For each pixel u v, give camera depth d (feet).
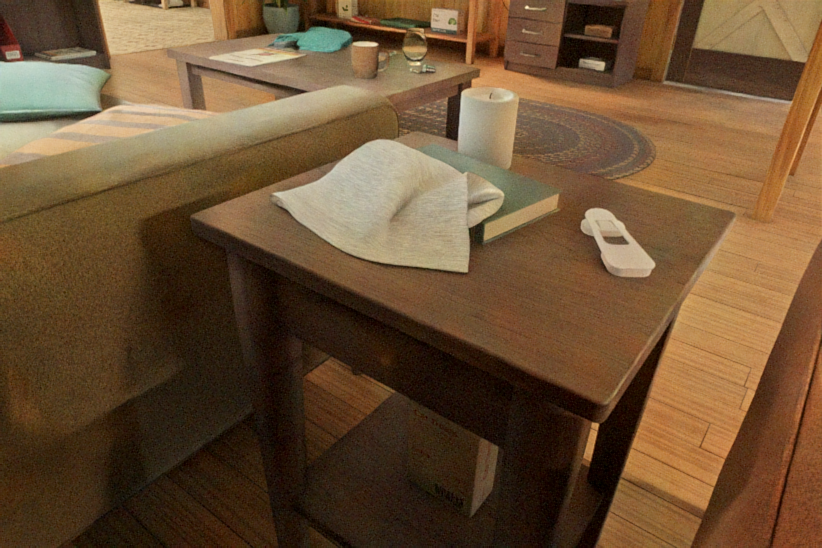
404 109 5.956
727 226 2.075
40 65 4.630
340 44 7.316
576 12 12.541
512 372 1.391
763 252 6.078
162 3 20.011
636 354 1.424
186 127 2.622
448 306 1.577
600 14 12.867
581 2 11.911
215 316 2.699
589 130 9.515
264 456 2.606
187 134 2.538
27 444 2.150
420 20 15.855
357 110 3.106
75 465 2.345
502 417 1.659
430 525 2.619
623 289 1.681
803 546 0.932
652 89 12.264
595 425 3.869
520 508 1.691
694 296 5.293
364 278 1.687
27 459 2.170
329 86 5.689
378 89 5.644
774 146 9.177
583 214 2.117
